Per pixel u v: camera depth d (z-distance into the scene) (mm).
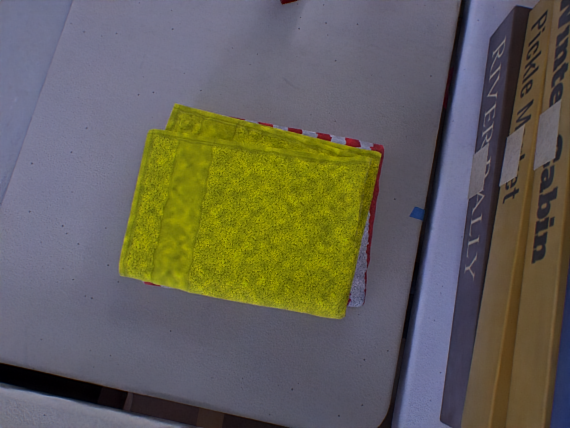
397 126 541
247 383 483
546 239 376
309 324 497
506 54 504
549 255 368
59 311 487
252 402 480
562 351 337
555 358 341
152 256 471
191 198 484
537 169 414
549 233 374
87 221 504
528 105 451
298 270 475
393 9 567
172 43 546
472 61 560
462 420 425
